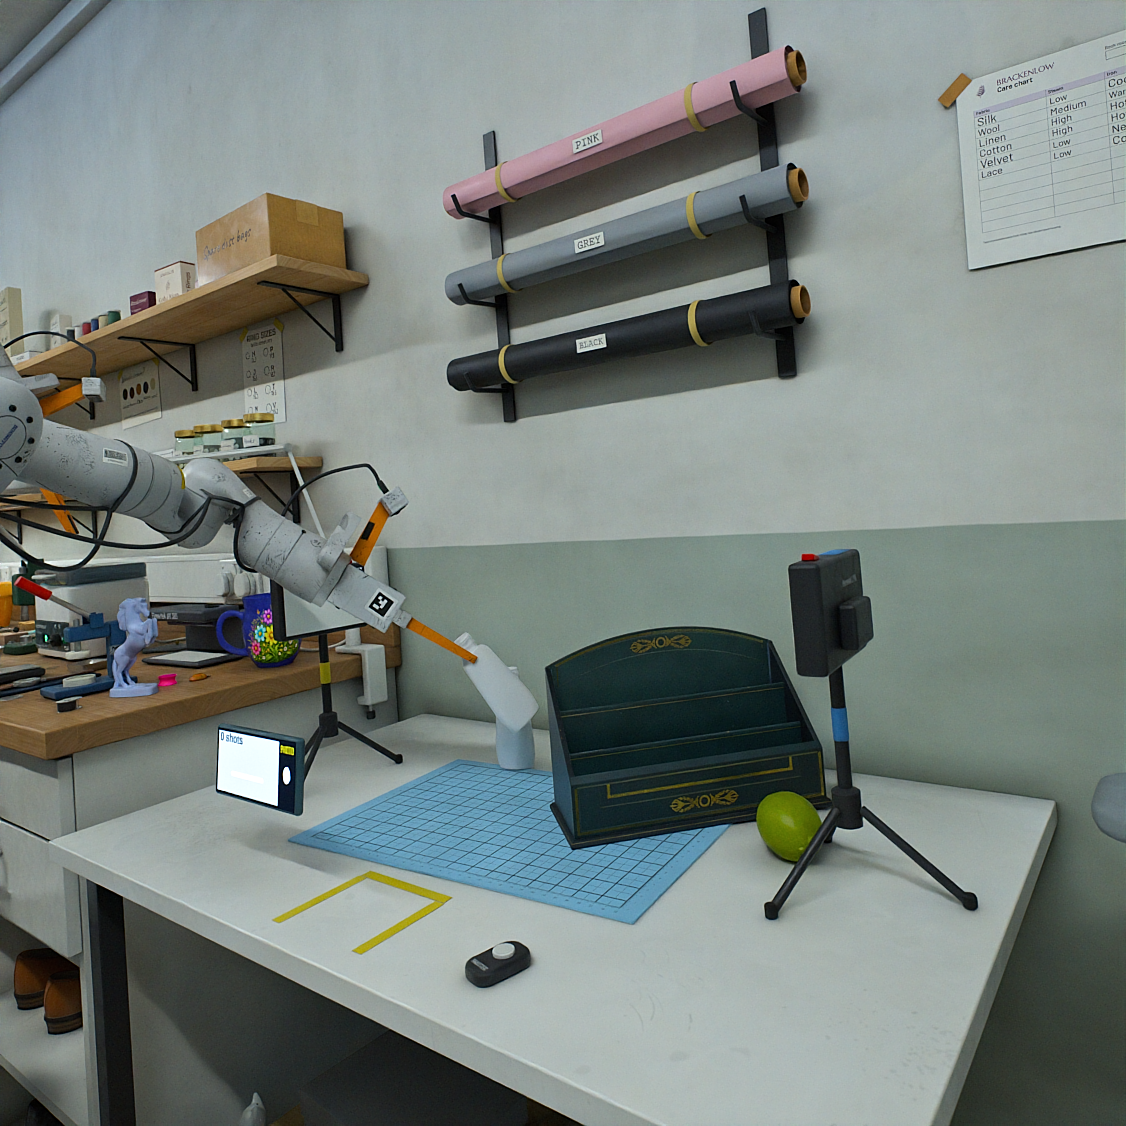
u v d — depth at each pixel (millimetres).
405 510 1515
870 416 1002
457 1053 576
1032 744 904
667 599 1181
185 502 928
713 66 1119
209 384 1917
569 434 1282
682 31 1147
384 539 1553
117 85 2161
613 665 983
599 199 1238
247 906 788
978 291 927
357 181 1578
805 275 1048
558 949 669
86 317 2301
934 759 966
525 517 1340
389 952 685
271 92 1743
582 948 668
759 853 816
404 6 1488
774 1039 540
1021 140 894
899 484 983
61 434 774
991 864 756
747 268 1095
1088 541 868
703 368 1138
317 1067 1344
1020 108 894
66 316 2145
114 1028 993
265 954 719
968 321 934
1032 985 909
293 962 694
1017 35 898
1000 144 906
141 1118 1125
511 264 1238
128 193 2137
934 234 954
